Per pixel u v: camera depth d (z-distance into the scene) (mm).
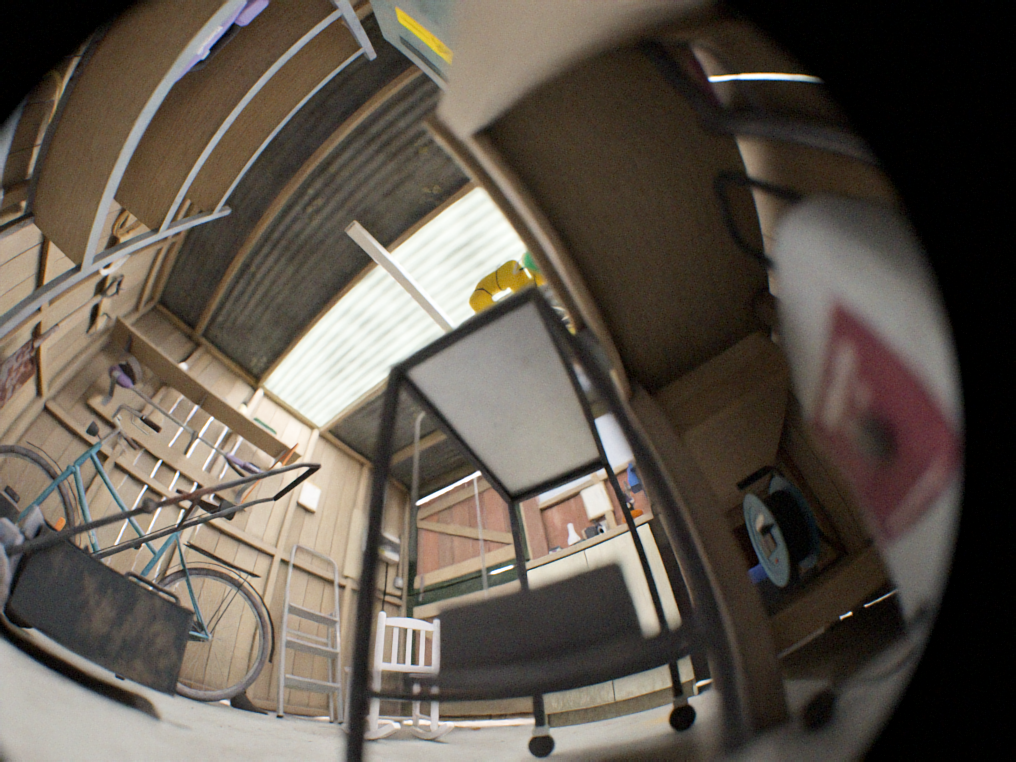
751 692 231
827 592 215
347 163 1321
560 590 333
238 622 1538
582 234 520
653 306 614
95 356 1346
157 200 656
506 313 631
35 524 372
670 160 365
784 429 774
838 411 142
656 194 428
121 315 1474
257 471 1933
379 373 2458
